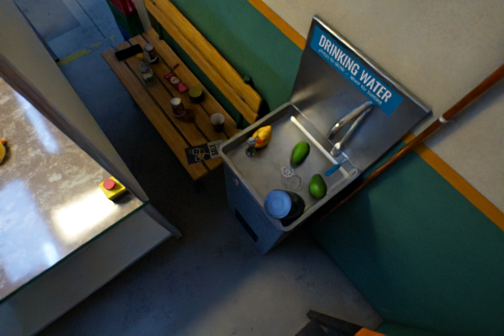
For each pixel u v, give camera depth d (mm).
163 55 1742
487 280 769
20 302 1388
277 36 913
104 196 1015
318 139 1032
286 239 1759
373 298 1531
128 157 1963
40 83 505
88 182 1035
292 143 1047
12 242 946
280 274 1677
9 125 1125
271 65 1040
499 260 698
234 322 1572
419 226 873
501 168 566
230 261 1701
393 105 677
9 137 1103
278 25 877
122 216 988
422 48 559
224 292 1632
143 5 1719
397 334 1370
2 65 389
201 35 1347
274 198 808
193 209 1824
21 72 414
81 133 573
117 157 951
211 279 1659
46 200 1005
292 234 1772
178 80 1637
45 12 2512
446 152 648
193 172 1436
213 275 1668
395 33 586
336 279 1672
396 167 808
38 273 909
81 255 1481
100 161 683
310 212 887
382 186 911
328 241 1597
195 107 1594
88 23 2468
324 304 1617
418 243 927
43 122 1133
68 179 1039
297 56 888
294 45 869
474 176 625
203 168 1446
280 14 843
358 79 720
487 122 538
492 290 775
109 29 2444
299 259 1713
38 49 921
